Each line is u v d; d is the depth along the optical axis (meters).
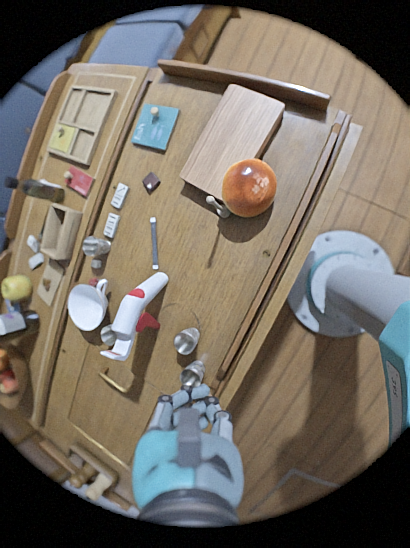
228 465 0.137
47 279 0.595
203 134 0.418
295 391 1.100
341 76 0.951
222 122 0.406
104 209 0.529
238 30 1.084
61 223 0.567
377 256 0.924
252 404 1.170
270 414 1.143
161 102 0.473
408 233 0.915
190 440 0.120
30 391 0.664
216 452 0.140
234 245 0.441
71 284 0.573
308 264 1.015
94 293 0.533
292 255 0.433
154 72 0.475
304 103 0.381
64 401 0.612
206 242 0.457
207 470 0.123
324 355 1.052
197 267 0.466
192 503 0.100
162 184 0.481
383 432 0.963
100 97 0.516
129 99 0.497
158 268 0.493
